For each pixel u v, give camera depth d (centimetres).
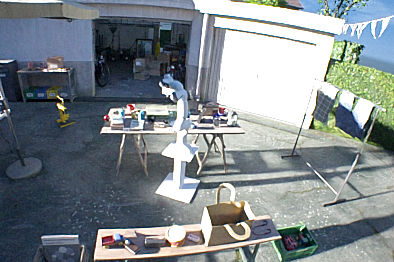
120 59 1054.1
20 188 232.0
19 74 434.3
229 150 379.2
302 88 488.0
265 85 521.3
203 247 155.0
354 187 308.3
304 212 256.3
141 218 226.9
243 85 543.4
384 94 406.1
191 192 273.2
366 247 207.1
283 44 470.6
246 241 163.0
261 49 493.6
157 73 797.8
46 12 138.8
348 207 266.5
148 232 161.6
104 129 249.2
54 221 201.4
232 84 553.9
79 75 512.7
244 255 195.0
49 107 456.3
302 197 282.5
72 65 497.6
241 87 547.5
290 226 214.6
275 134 457.1
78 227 201.3
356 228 232.3
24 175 244.9
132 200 249.2
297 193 289.7
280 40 470.0
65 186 250.5
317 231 228.2
